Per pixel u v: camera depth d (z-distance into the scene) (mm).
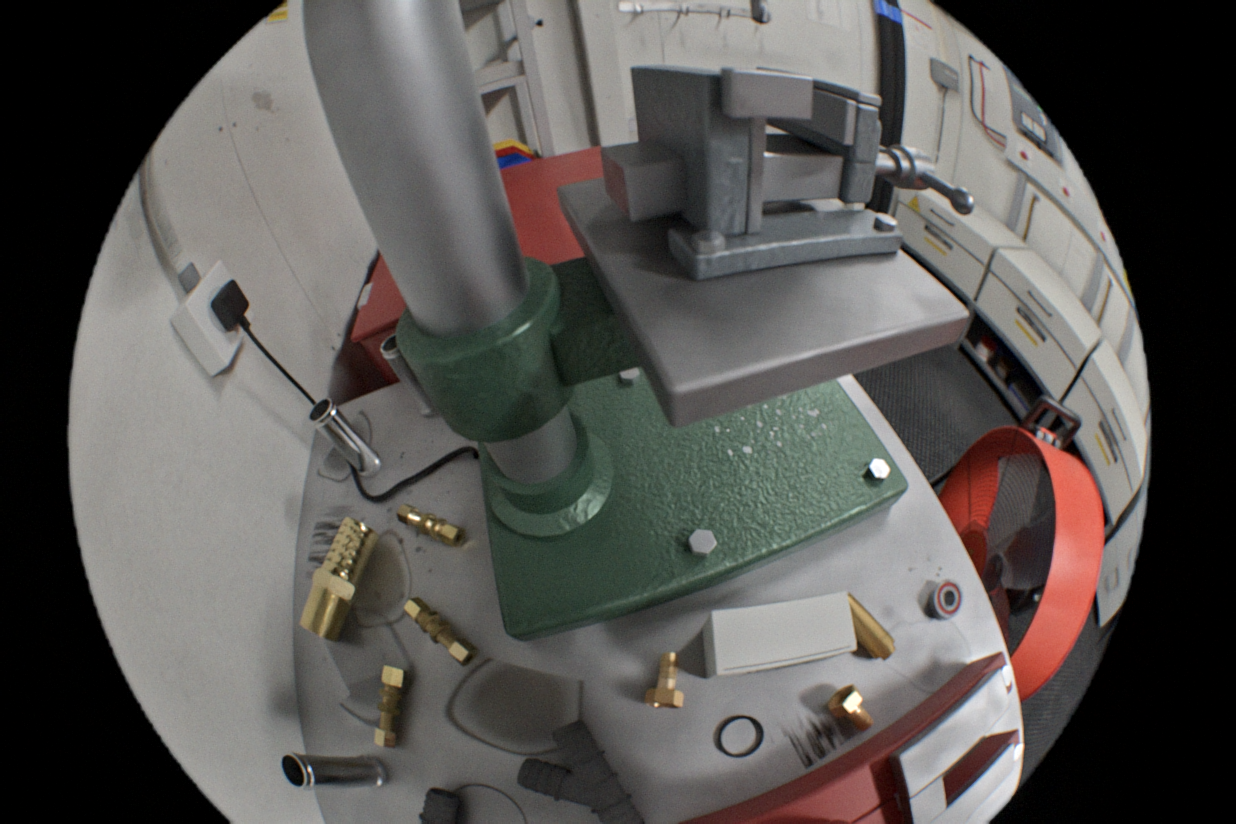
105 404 111
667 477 322
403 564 339
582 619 269
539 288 184
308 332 489
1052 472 404
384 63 75
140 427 162
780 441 328
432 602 315
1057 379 918
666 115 137
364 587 327
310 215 508
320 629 267
